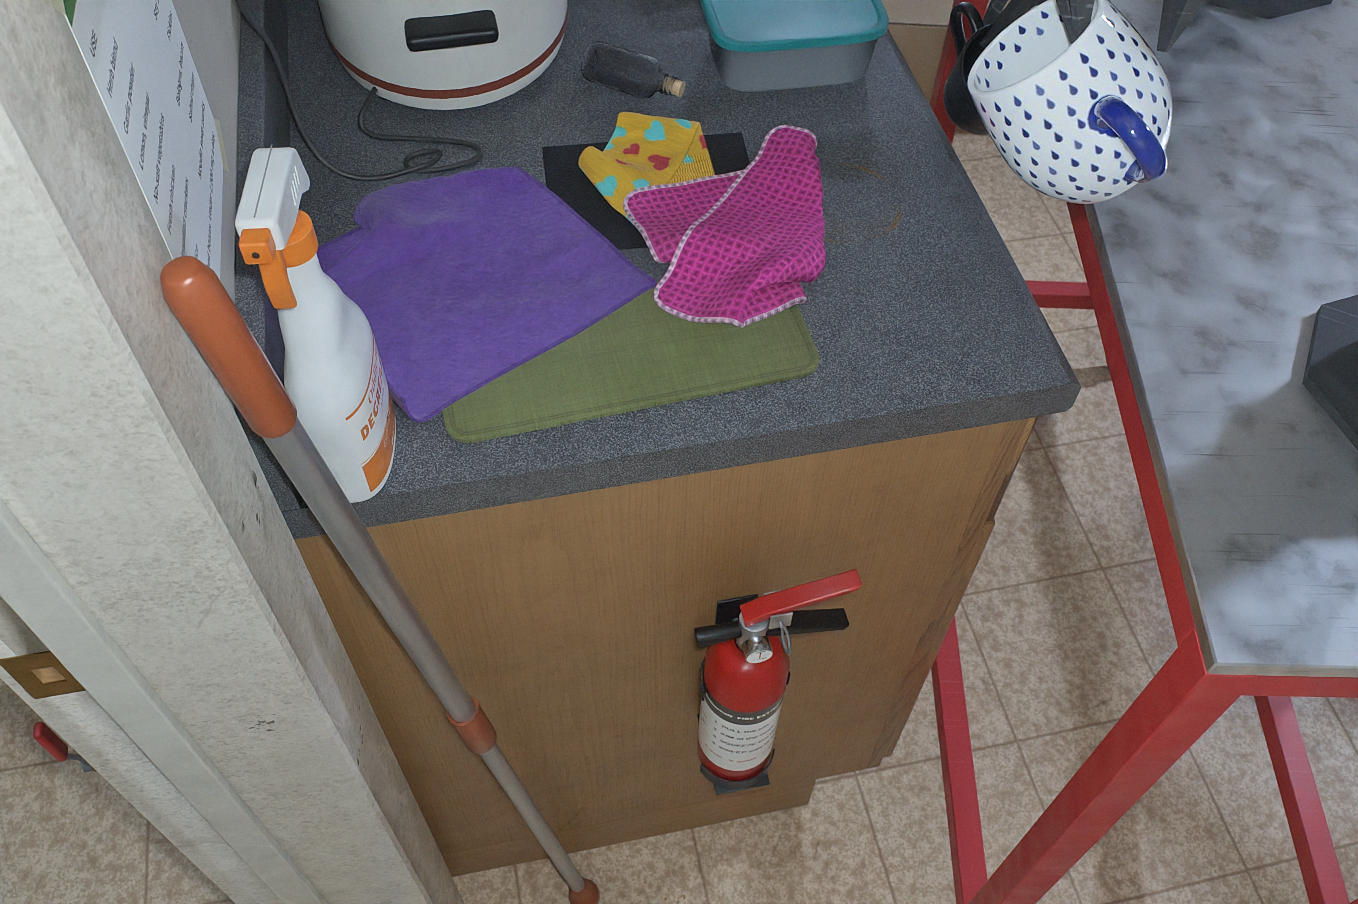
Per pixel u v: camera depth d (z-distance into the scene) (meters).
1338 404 0.874
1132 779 0.922
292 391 0.762
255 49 1.009
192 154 0.771
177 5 0.797
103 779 1.658
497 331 0.945
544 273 0.990
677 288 0.976
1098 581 1.879
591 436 0.893
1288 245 0.988
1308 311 0.942
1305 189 1.031
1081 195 0.715
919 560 1.123
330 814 1.007
